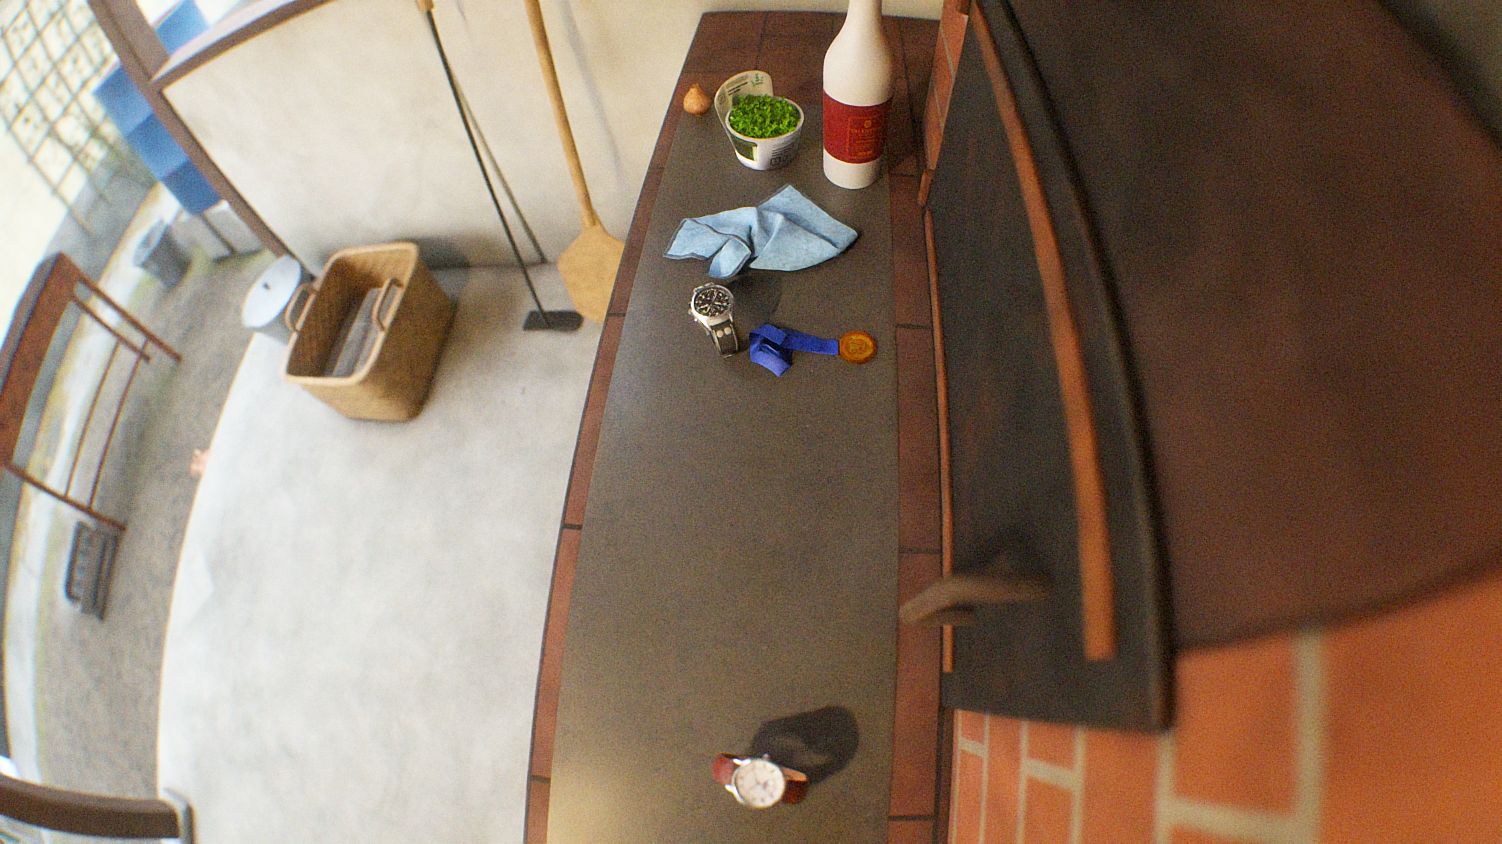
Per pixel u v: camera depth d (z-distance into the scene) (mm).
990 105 390
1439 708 59
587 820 418
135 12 619
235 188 1268
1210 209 163
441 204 1424
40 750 740
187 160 1345
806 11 924
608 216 1486
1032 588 267
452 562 1303
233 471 1404
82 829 410
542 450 1429
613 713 461
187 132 1007
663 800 429
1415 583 77
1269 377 137
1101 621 203
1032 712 267
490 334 1586
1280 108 119
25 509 1278
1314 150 108
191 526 1316
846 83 563
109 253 1996
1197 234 173
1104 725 193
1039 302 307
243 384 1547
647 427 576
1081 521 233
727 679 475
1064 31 269
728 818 423
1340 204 102
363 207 1409
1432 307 74
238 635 1179
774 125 678
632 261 667
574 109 1159
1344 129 95
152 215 2135
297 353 1297
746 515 537
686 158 742
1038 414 305
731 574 514
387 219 1466
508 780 1084
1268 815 103
